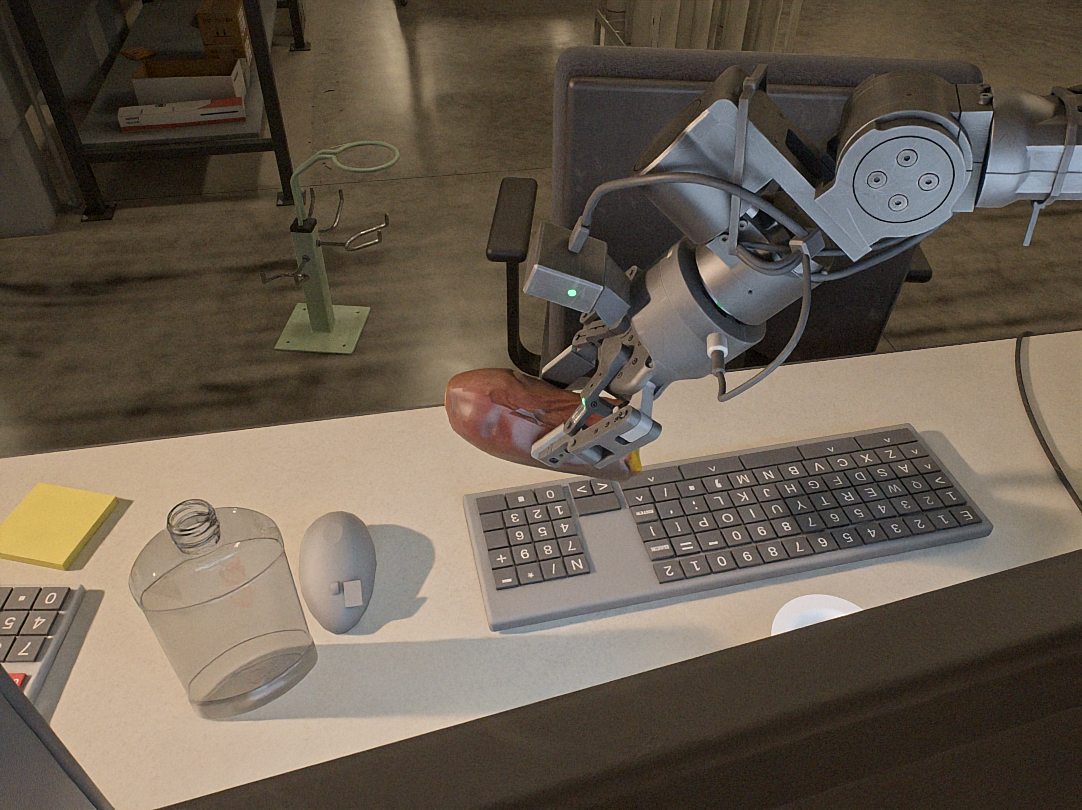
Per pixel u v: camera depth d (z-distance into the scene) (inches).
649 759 4.93
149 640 24.91
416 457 30.77
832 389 34.02
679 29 108.28
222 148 98.18
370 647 24.85
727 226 16.76
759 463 29.71
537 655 24.74
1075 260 96.56
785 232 16.83
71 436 72.44
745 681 5.30
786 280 17.19
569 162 34.61
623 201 35.75
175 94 101.44
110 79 110.55
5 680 13.30
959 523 27.82
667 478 29.10
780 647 5.49
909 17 162.41
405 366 80.28
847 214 15.65
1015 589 5.86
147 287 89.57
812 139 33.07
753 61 32.23
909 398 33.68
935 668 5.40
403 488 29.62
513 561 26.47
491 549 26.73
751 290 17.55
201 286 89.87
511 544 26.83
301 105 126.27
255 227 99.26
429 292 89.68
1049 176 14.60
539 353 82.10
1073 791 6.73
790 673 5.35
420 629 25.34
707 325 18.01
